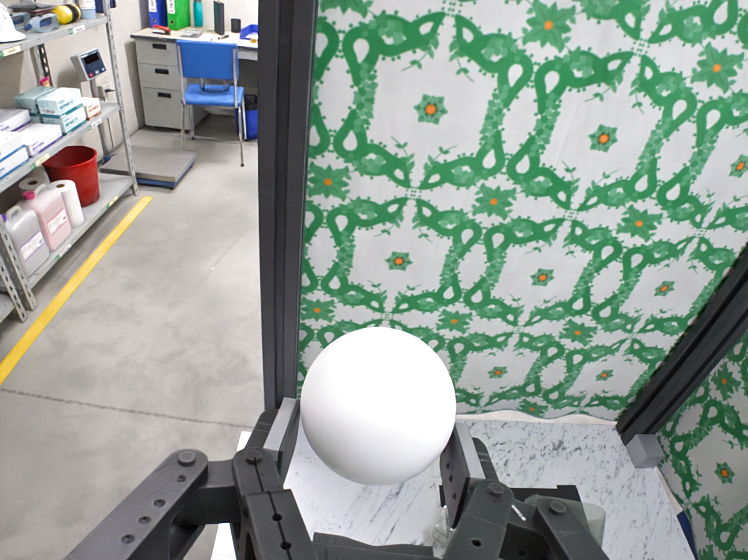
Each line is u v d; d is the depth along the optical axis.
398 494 0.562
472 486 0.139
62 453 1.353
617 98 0.389
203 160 3.171
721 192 0.451
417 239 0.485
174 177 2.709
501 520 0.119
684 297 0.543
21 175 1.647
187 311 1.962
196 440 1.481
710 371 0.556
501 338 0.578
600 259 0.512
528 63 0.378
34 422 1.417
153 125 3.445
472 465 0.145
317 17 0.341
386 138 0.413
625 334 0.585
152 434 1.470
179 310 1.959
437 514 0.547
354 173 0.437
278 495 0.110
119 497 1.280
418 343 0.164
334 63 0.376
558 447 0.650
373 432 0.142
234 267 2.256
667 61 0.371
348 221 0.471
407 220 0.470
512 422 0.678
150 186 2.781
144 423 1.497
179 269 2.181
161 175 2.702
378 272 0.511
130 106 3.286
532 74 0.384
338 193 0.451
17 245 1.708
